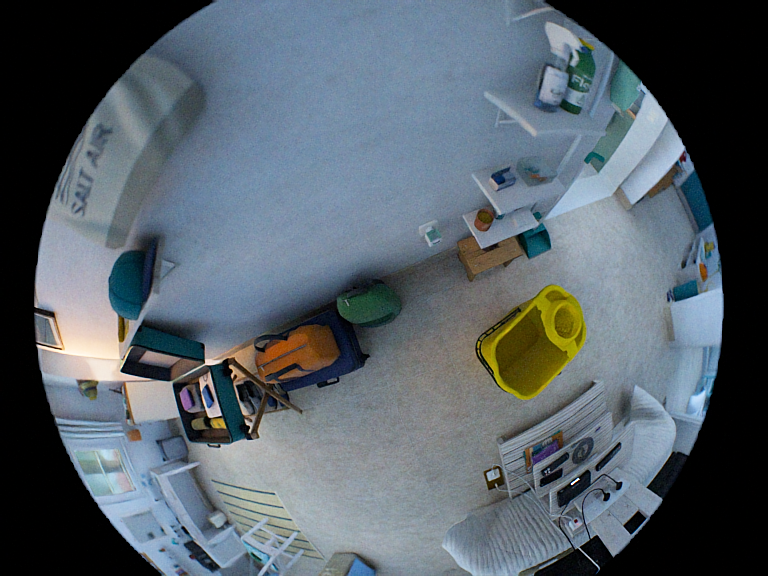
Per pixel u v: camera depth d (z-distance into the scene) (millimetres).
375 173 470
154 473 862
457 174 555
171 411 1391
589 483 372
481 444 1034
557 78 122
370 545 1019
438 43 154
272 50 114
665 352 587
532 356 942
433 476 1062
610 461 375
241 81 143
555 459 656
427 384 1177
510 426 1009
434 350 1198
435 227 840
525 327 1070
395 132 361
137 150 84
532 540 373
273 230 525
